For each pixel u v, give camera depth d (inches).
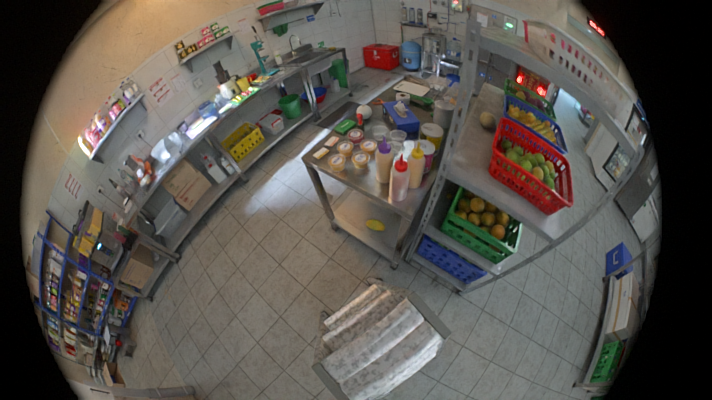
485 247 28.98
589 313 24.90
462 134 25.15
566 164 15.03
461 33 76.97
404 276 53.29
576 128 71.80
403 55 109.52
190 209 72.74
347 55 114.15
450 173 22.02
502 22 41.97
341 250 60.47
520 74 69.33
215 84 65.91
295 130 96.55
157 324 53.67
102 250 37.91
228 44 57.20
